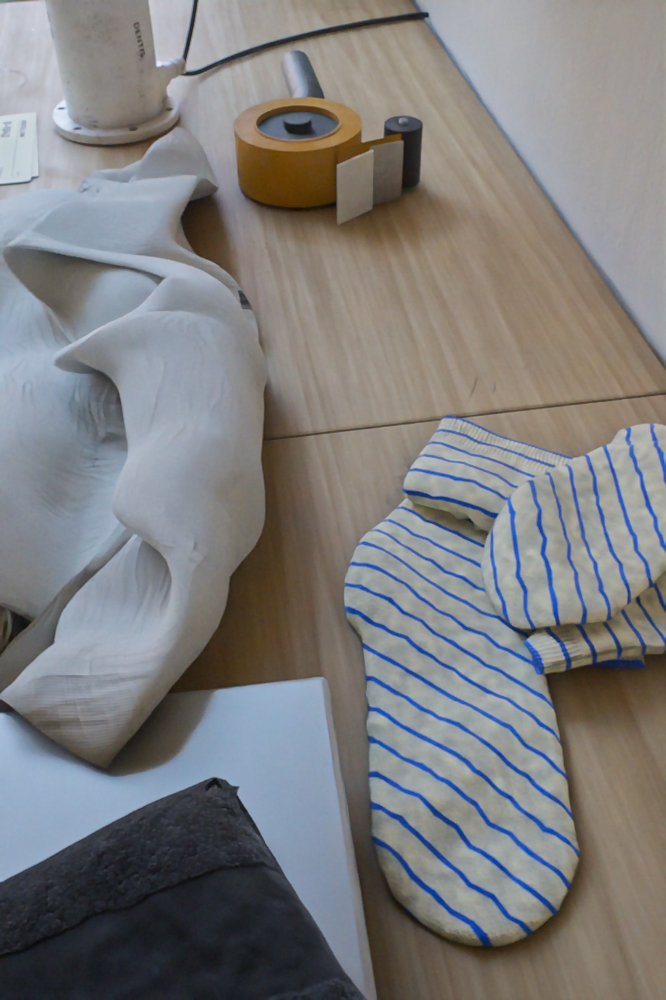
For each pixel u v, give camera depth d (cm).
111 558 48.9
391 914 39.5
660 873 40.5
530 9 84.7
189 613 41.5
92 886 32.3
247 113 84.4
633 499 53.1
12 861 36.7
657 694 46.9
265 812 38.0
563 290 73.1
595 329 69.3
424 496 54.4
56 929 31.5
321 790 38.6
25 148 92.0
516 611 48.3
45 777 39.2
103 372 56.7
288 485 58.0
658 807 42.7
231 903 31.6
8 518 48.4
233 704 41.6
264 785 38.8
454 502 53.5
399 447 60.3
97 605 46.6
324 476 58.5
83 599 46.8
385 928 39.1
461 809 41.6
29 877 33.1
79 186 81.5
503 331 69.3
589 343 68.1
